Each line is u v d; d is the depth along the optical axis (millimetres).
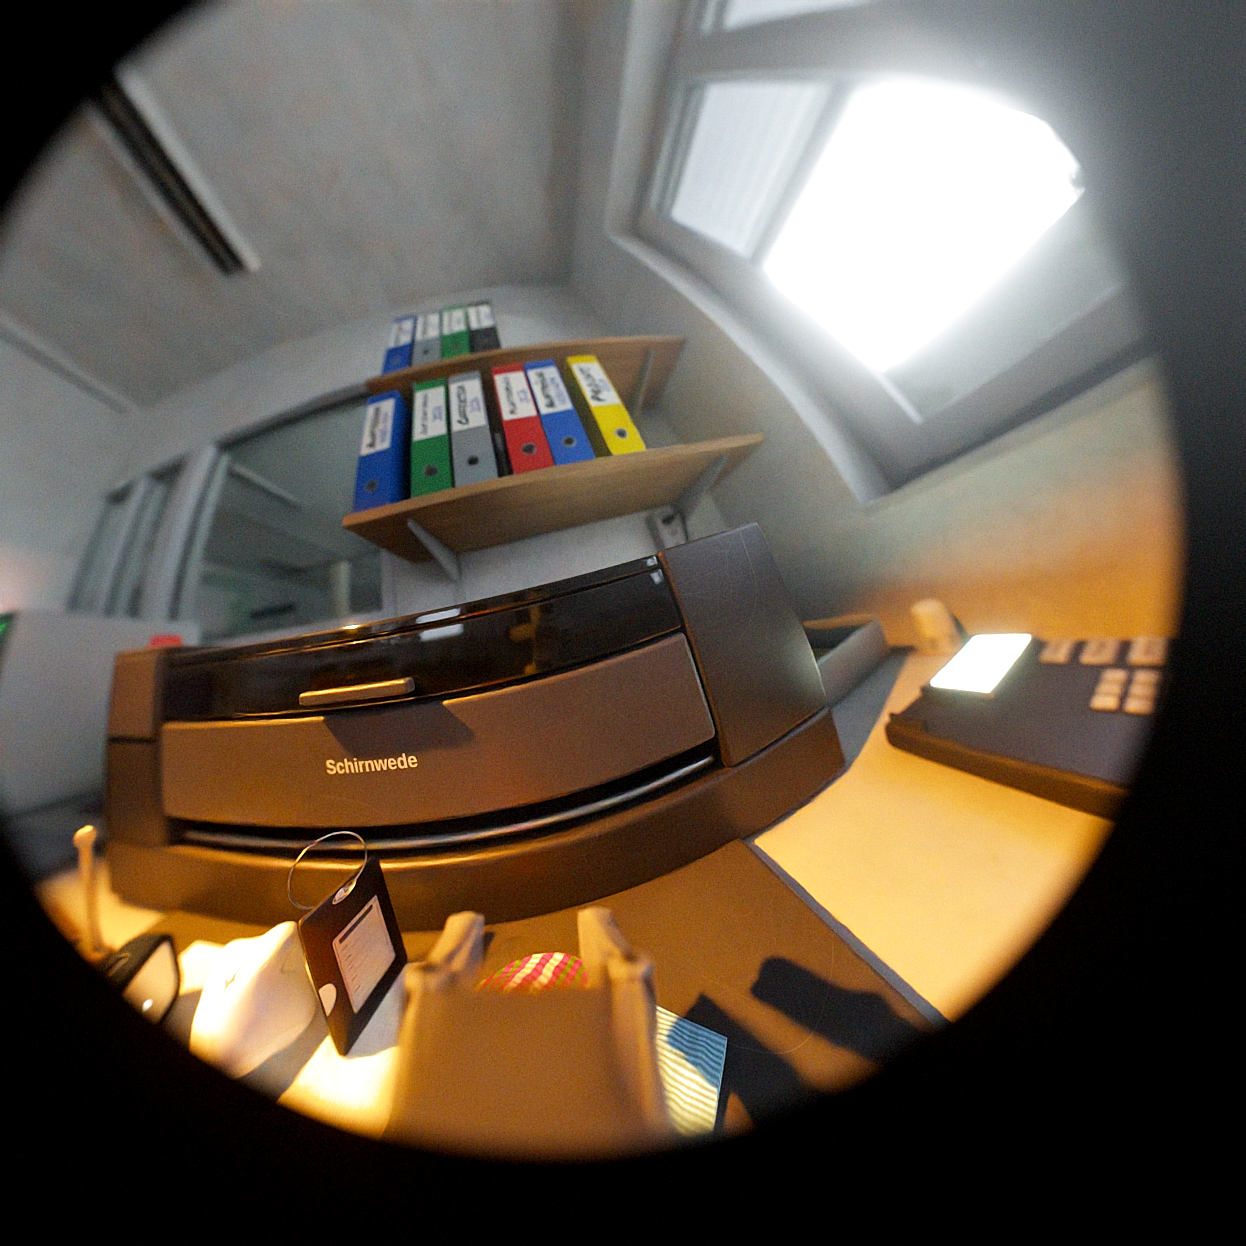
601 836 127
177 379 954
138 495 733
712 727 157
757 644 180
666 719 159
